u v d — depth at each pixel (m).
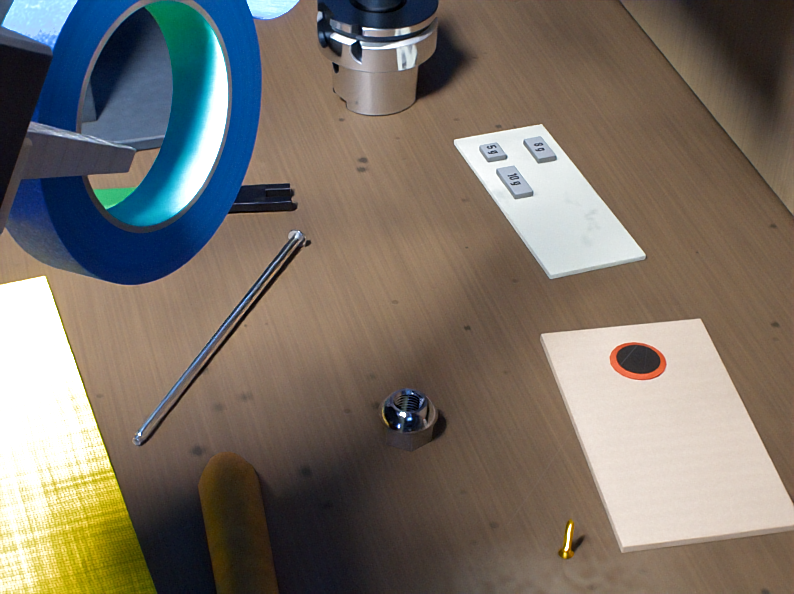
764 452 0.677
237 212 0.803
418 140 0.856
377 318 0.743
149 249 0.460
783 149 0.861
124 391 0.701
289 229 0.793
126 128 0.843
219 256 0.775
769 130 0.872
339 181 0.825
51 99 0.412
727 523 0.646
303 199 0.812
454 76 0.907
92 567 0.621
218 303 0.748
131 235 0.452
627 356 0.719
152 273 0.464
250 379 0.709
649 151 0.855
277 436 0.682
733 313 0.754
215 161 0.478
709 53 0.927
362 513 0.650
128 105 0.860
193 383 0.706
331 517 0.648
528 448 0.681
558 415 0.697
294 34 0.937
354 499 0.656
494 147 0.841
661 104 0.891
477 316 0.747
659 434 0.684
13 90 0.312
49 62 0.318
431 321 0.743
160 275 0.467
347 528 0.644
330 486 0.661
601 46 0.938
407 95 0.872
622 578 0.627
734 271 0.778
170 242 0.468
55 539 0.631
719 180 0.837
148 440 0.678
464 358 0.724
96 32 0.421
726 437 0.684
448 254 0.781
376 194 0.818
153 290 0.754
